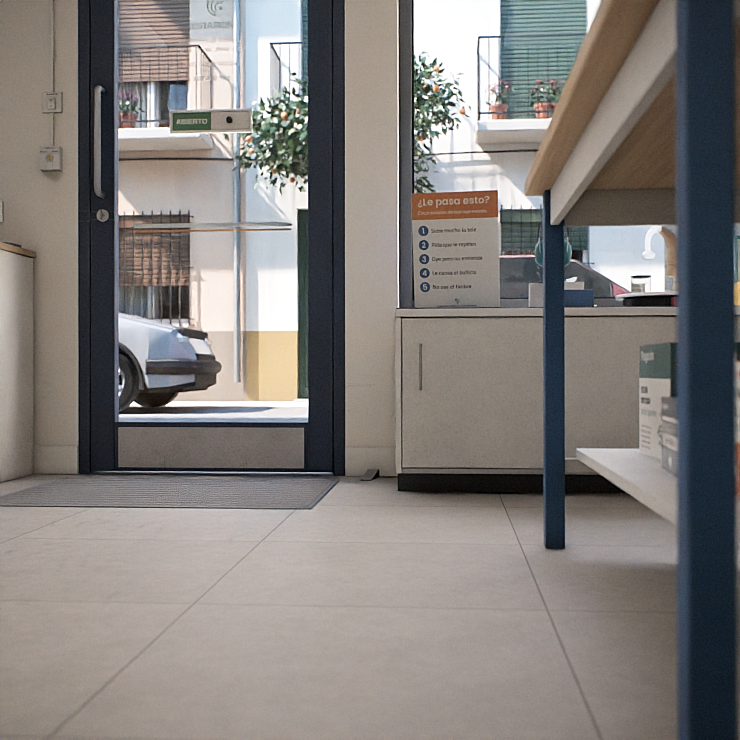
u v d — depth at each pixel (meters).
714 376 0.872
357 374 3.623
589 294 3.098
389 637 1.436
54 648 1.382
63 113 3.719
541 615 1.563
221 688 1.207
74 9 3.717
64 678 1.248
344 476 3.607
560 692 1.190
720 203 0.872
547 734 1.053
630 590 1.738
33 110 3.729
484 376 3.043
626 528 2.416
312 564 1.976
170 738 1.044
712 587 0.872
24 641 1.418
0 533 2.359
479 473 3.041
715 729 0.871
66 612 1.588
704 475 0.873
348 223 3.627
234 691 1.196
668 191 2.142
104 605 1.635
